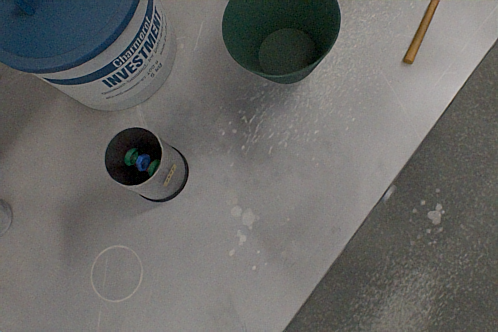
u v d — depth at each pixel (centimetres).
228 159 67.0
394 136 64.1
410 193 149.9
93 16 54.5
